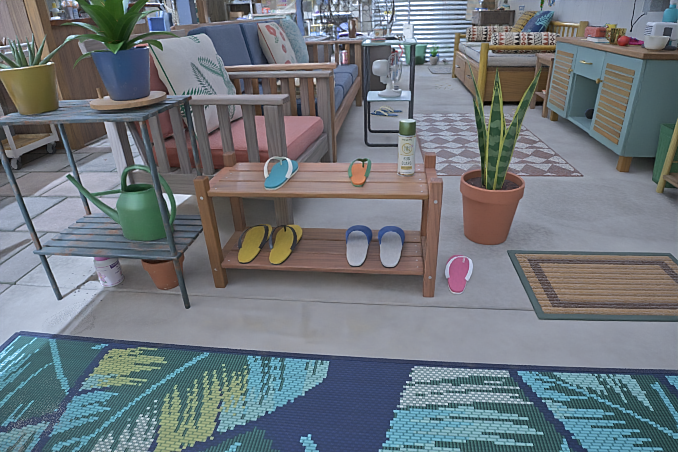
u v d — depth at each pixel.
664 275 1.397
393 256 1.375
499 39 3.718
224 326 1.264
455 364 1.090
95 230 1.425
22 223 1.968
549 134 3.008
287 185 1.296
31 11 2.667
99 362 1.132
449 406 0.974
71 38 1.019
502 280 1.425
